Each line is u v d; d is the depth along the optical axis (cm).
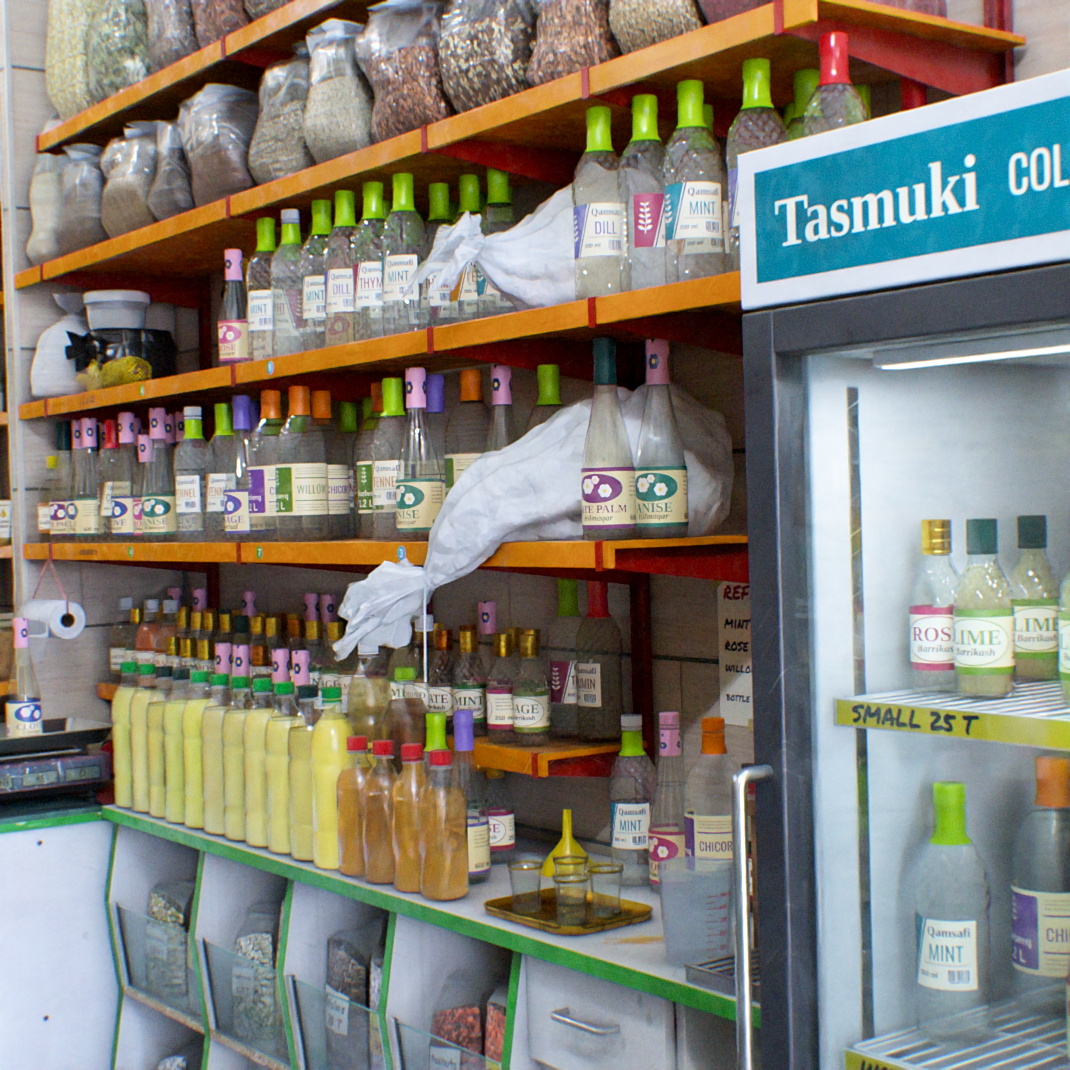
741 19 204.5
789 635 173.0
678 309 215.3
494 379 272.1
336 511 315.6
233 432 330.2
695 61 212.3
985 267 150.5
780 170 170.0
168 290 404.1
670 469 235.2
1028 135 146.3
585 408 248.8
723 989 209.8
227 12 315.6
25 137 402.6
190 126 324.2
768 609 173.5
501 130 259.4
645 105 227.2
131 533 362.5
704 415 249.5
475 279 276.0
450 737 293.7
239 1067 333.0
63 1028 357.6
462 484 247.9
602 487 231.4
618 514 231.5
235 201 310.0
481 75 249.4
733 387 266.1
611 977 225.7
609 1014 231.8
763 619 174.1
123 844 362.5
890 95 238.8
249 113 317.2
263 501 310.4
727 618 268.5
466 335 252.8
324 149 288.9
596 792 296.8
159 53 338.0
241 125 315.6
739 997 171.8
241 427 322.3
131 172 347.2
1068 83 142.9
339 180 281.4
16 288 399.5
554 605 304.6
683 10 217.2
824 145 165.2
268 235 312.6
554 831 307.1
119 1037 361.8
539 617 308.3
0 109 404.1
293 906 300.6
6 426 508.0
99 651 413.0
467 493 244.9
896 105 238.0
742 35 204.5
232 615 367.5
